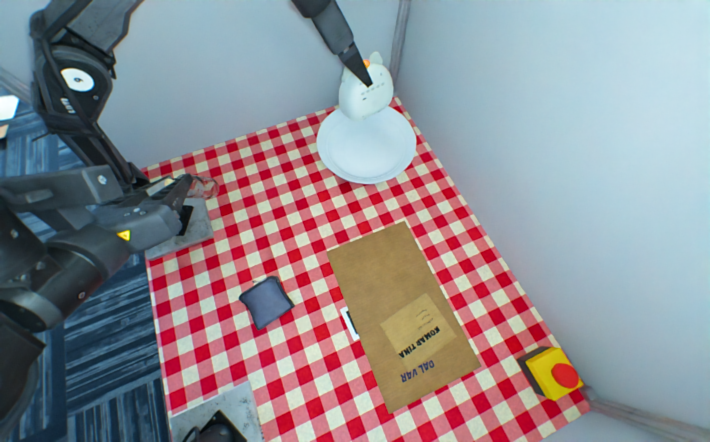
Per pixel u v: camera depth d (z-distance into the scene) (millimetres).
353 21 598
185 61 532
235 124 714
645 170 314
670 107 275
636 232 347
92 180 221
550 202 450
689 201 288
